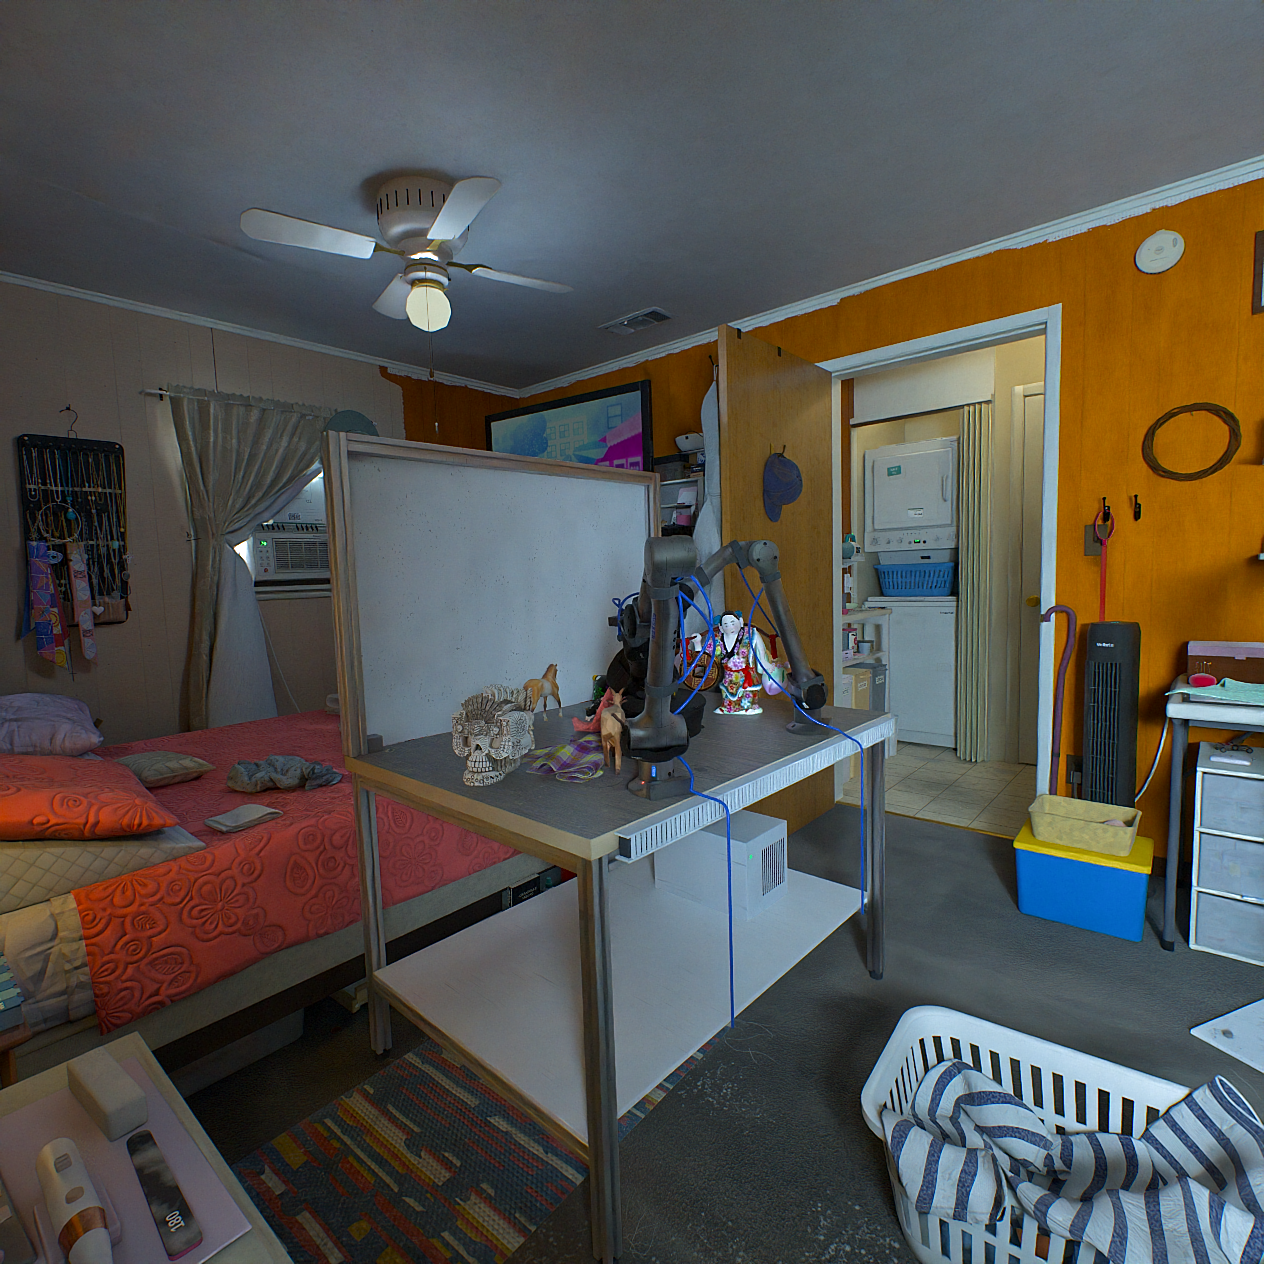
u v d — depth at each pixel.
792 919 1.806
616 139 1.935
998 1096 1.245
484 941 1.749
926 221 2.458
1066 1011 1.750
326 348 3.523
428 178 2.088
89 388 2.817
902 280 2.868
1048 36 1.610
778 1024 1.738
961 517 3.910
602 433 3.540
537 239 2.492
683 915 1.847
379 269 2.687
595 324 3.355
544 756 1.497
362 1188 1.304
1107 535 2.483
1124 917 2.061
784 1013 1.781
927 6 1.511
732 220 2.405
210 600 3.076
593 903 1.063
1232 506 2.254
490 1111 1.481
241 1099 1.546
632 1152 1.369
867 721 1.765
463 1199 1.273
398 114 1.801
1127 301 2.386
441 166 2.033
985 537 3.827
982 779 3.645
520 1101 1.255
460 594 1.824
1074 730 2.606
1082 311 2.473
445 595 1.790
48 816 1.303
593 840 1.043
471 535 1.844
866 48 1.627
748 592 2.619
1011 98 1.821
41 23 1.475
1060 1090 1.491
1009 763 3.916
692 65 1.663
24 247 2.423
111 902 1.341
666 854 1.975
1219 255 2.221
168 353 3.021
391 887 1.774
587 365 4.004
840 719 1.799
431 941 1.900
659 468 3.796
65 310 2.751
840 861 2.689
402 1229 1.218
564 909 1.903
